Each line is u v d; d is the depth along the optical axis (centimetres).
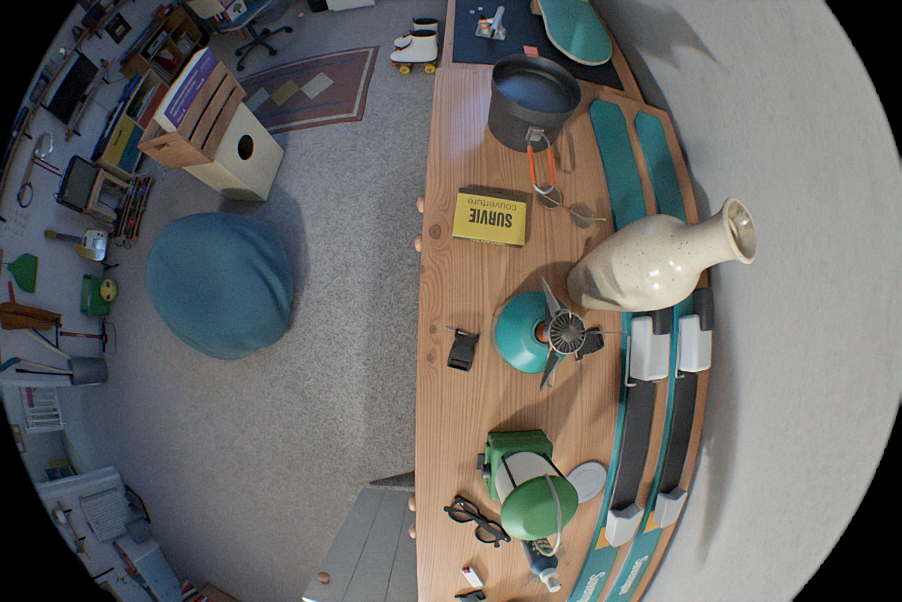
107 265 111.3
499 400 40.1
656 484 35.8
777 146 12.7
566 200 45.3
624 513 33.0
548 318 30.1
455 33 56.8
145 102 108.6
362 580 45.4
